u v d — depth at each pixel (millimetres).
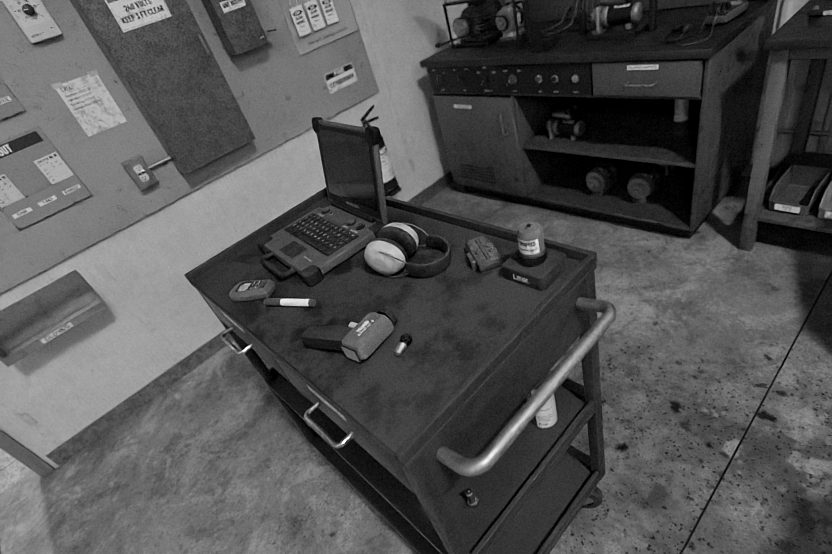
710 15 1864
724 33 1775
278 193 2559
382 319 858
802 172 2057
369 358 855
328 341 869
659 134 2308
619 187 2628
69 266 2011
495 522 971
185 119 2029
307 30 2355
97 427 2278
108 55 1825
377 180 1124
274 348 951
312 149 2619
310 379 852
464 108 2734
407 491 1110
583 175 2837
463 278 967
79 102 1856
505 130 2613
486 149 2806
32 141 1794
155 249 2222
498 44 2515
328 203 1363
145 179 2053
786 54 1613
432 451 718
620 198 2540
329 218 1285
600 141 2416
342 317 972
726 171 2270
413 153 3126
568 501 1319
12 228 1833
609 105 2744
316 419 1358
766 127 1783
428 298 946
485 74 2498
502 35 2689
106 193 2008
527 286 894
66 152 1876
